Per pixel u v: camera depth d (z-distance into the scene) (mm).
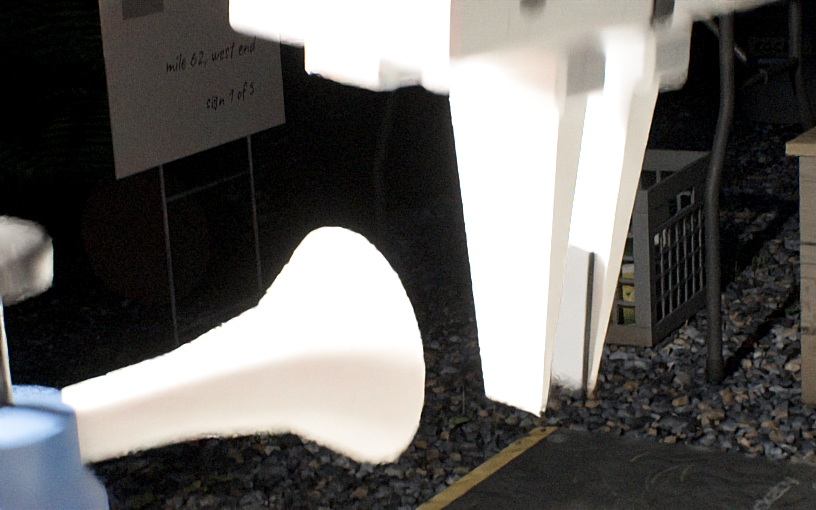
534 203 397
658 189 3468
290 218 4100
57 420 527
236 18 370
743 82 3295
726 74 3237
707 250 3250
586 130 411
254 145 4094
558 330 427
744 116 5406
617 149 407
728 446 3012
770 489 2808
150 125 3154
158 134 3173
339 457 3072
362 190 4320
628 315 3550
